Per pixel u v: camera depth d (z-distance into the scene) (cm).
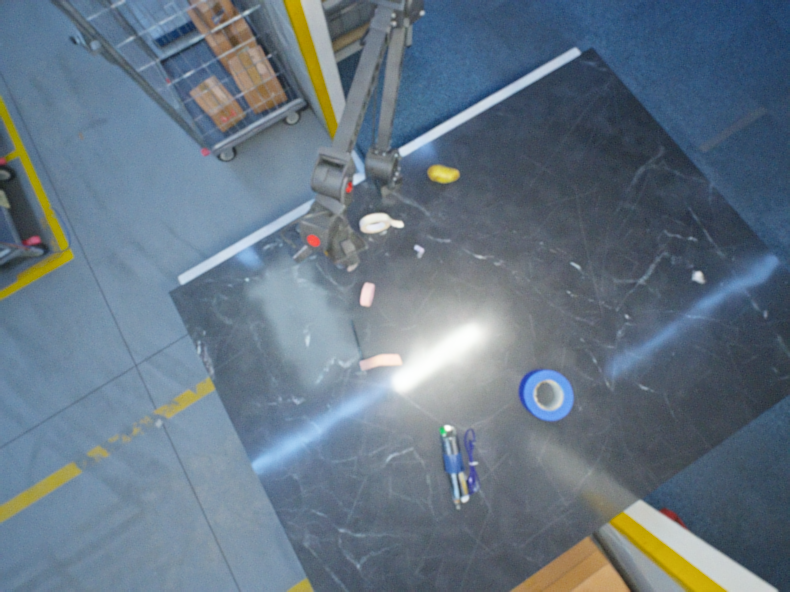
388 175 92.2
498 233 105.5
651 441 93.1
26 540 158.7
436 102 194.8
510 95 114.3
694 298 99.9
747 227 103.4
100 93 203.0
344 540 91.0
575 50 117.0
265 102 171.7
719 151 183.9
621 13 202.0
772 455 155.6
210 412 166.8
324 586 89.1
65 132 198.7
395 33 71.3
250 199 187.2
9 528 159.9
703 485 154.1
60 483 162.9
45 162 195.5
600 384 96.3
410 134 191.5
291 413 97.4
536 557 88.8
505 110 113.3
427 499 92.2
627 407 94.9
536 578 129.6
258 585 152.3
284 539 155.4
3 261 166.9
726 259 101.8
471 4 206.5
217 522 157.6
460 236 105.7
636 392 95.6
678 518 145.4
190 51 184.4
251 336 101.9
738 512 151.7
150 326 175.7
